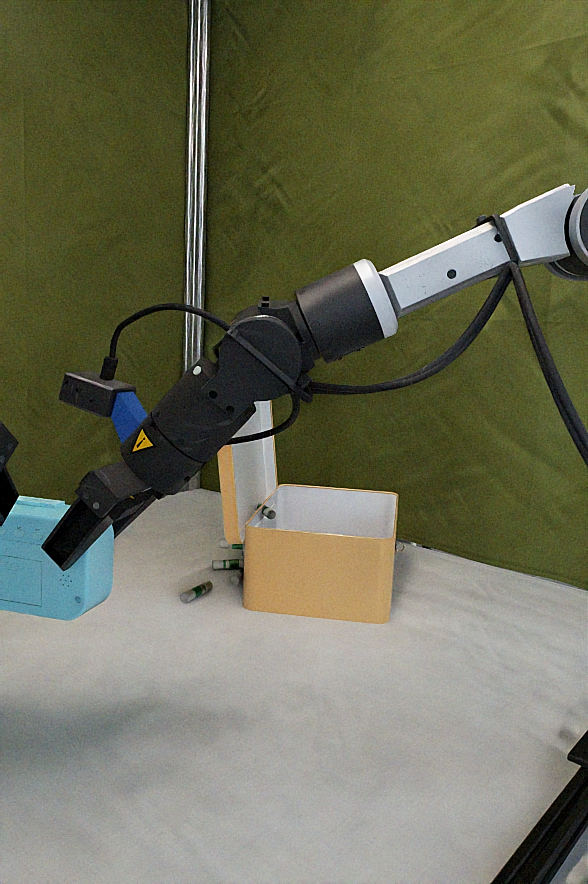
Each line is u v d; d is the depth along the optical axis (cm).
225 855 46.1
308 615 84.3
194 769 54.8
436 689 68.6
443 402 109.6
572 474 97.8
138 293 133.2
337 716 63.1
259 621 82.5
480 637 80.7
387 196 112.1
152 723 60.7
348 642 78.0
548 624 85.2
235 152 132.0
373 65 111.6
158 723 60.8
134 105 126.9
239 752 57.2
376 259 114.5
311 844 47.4
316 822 49.5
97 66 120.2
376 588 82.5
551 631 83.2
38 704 62.9
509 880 42.4
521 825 50.1
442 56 104.1
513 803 52.4
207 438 51.5
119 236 128.1
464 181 104.0
